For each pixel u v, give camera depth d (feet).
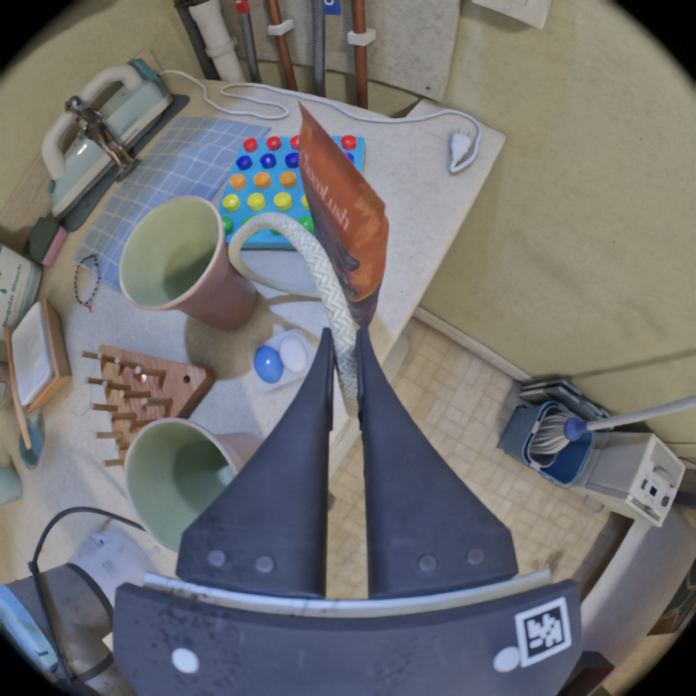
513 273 2.075
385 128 1.136
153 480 0.625
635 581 2.399
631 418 1.722
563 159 1.023
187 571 0.187
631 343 1.707
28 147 0.860
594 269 1.468
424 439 0.288
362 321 0.878
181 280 0.872
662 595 2.176
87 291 1.103
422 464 0.265
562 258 1.599
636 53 0.321
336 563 3.598
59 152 0.905
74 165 1.023
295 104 1.198
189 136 1.209
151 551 0.904
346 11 0.795
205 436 0.619
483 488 3.649
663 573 2.303
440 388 3.905
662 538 2.472
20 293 1.004
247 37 0.992
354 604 0.197
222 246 0.636
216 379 0.997
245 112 1.191
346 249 0.490
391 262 1.027
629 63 0.385
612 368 2.143
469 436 3.779
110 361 0.877
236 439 0.773
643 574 2.398
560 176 1.120
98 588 0.624
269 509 0.234
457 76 0.959
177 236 0.760
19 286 0.990
